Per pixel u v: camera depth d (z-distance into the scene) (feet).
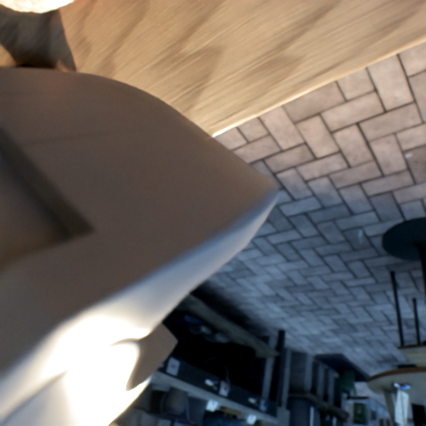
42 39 0.597
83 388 0.213
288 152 4.701
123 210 0.216
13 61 0.646
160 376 6.243
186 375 6.797
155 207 0.231
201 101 0.646
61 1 0.471
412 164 4.458
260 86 0.598
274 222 6.052
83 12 0.544
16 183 0.217
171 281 0.214
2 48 0.627
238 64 0.573
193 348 9.980
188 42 0.558
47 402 0.181
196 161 0.309
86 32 0.573
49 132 0.250
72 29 0.572
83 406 0.238
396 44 0.495
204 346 10.363
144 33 0.558
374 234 5.789
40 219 0.202
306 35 0.514
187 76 0.609
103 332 0.181
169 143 0.315
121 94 0.361
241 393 7.994
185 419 7.185
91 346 0.180
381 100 3.838
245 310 9.632
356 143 4.369
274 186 0.385
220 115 0.663
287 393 10.896
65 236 0.202
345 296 7.800
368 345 10.111
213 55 0.569
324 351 11.292
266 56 0.553
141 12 0.530
